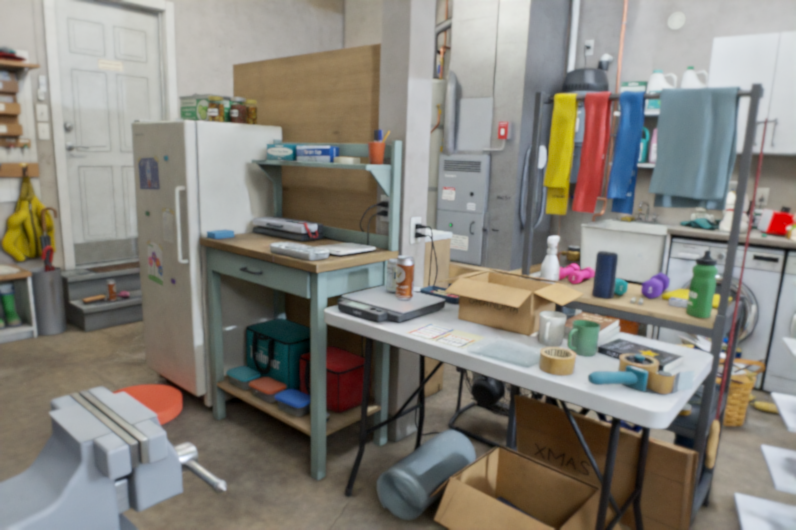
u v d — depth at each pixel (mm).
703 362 1575
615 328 1800
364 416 2038
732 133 1631
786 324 3074
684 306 1859
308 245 2373
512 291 1743
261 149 2719
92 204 4283
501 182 4081
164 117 4580
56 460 493
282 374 2514
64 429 492
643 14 3915
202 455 2347
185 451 585
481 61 4082
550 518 1886
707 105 1663
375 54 2421
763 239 3054
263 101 2979
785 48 3151
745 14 3514
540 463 1896
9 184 3746
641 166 4073
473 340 1697
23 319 3791
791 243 2969
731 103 1621
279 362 2511
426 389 2980
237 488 2127
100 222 4351
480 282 1829
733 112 1621
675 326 1761
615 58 4085
